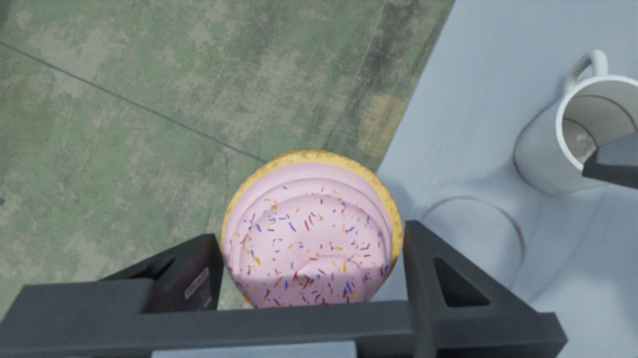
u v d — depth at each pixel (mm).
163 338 77
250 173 1180
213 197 1184
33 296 86
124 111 1254
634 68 379
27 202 1252
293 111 1190
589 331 354
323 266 112
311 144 1170
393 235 136
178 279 101
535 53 392
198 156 1206
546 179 339
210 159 1200
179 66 1252
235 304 1135
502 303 104
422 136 394
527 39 394
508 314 101
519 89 389
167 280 100
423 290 109
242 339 75
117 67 1277
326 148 1164
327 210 112
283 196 117
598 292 357
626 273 357
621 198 365
